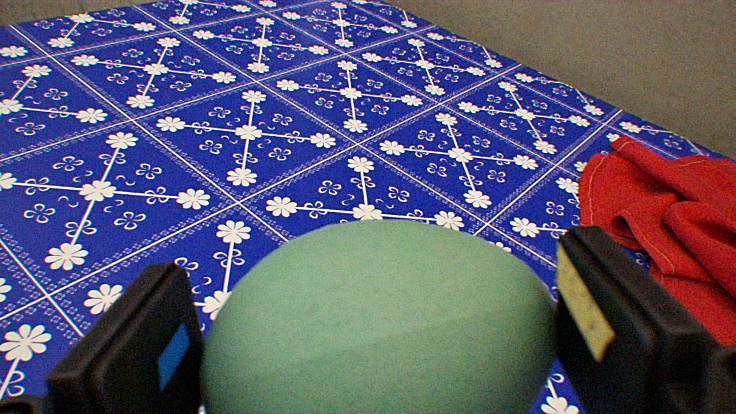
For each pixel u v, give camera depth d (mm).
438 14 820
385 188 413
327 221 371
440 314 94
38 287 289
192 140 418
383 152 452
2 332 265
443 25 821
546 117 558
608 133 554
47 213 332
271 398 91
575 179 472
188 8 617
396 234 107
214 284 311
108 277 302
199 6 627
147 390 91
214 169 395
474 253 107
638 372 75
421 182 427
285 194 386
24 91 430
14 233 315
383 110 509
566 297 104
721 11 587
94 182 361
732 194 495
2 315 272
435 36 684
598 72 696
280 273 102
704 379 72
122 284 300
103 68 479
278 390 91
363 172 424
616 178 478
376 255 100
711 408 60
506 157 481
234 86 495
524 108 565
